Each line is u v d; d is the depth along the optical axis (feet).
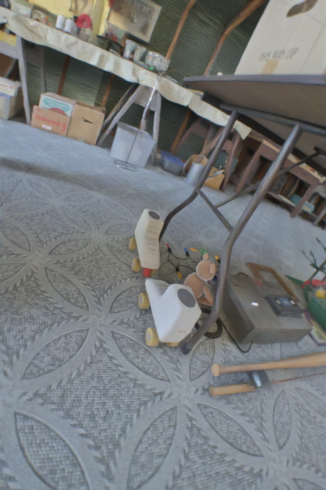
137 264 3.050
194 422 1.780
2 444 1.186
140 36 8.398
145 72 6.959
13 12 5.302
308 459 1.817
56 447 1.292
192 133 11.624
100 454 1.357
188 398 1.947
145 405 1.756
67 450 1.303
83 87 9.359
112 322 2.324
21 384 1.504
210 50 9.432
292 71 1.223
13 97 6.322
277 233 8.305
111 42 6.575
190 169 8.356
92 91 9.543
